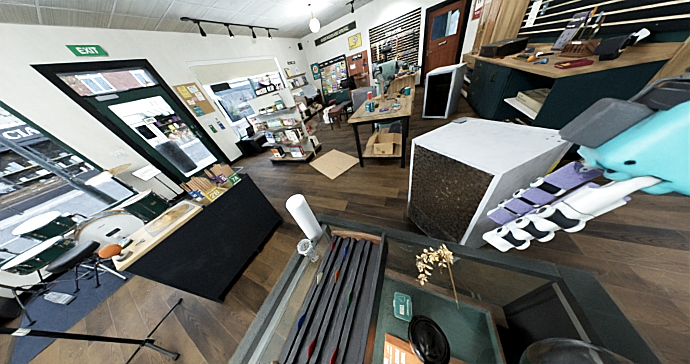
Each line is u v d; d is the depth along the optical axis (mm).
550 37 1856
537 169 658
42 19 1890
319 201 1958
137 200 2076
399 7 4677
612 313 218
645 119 107
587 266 875
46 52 1994
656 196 1053
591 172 154
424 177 980
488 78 2264
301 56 6400
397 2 4629
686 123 89
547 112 1318
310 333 263
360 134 3433
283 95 2501
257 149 4262
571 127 136
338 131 4016
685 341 631
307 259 429
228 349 1005
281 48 5435
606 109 116
